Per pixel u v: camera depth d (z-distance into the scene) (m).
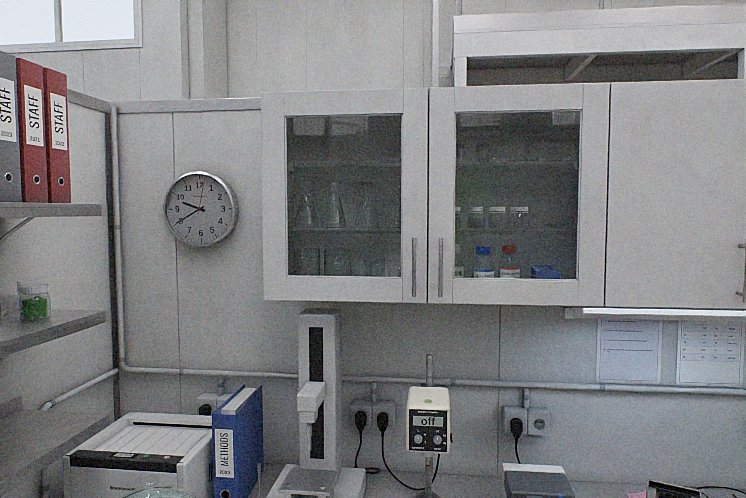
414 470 1.905
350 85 5.912
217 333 1.960
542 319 1.814
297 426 1.947
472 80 5.672
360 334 1.894
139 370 1.978
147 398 2.012
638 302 1.463
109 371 1.939
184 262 1.956
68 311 1.470
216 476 1.629
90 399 1.856
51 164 1.297
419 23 5.776
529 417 1.778
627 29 4.364
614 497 1.723
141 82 5.370
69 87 5.468
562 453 1.837
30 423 1.437
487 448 1.867
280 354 1.936
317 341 1.634
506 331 1.831
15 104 1.183
